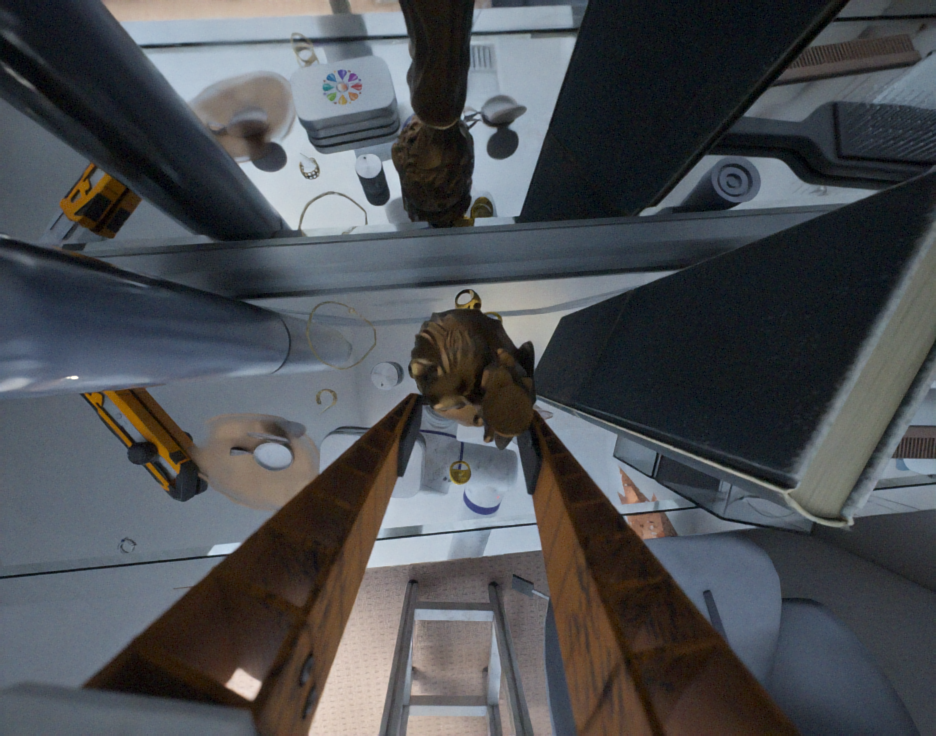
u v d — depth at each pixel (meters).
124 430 0.282
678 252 0.277
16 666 0.333
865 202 0.134
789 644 0.523
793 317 0.141
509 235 0.237
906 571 0.743
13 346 0.112
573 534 0.063
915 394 0.114
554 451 0.099
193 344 0.184
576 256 0.271
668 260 0.284
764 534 0.938
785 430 0.123
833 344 0.121
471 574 1.173
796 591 0.722
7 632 0.329
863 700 0.456
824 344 0.124
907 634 0.601
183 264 0.233
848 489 0.118
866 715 0.449
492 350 0.123
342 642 1.168
